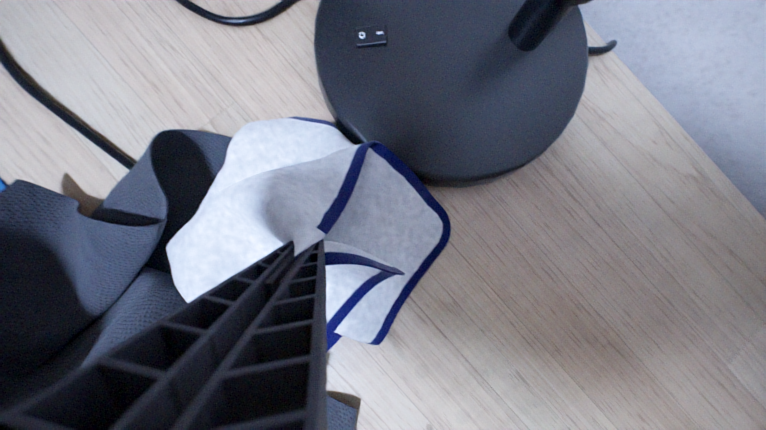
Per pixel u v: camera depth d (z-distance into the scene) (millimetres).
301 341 52
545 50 162
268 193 106
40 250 142
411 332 167
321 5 158
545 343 172
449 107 155
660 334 178
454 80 154
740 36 153
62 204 149
